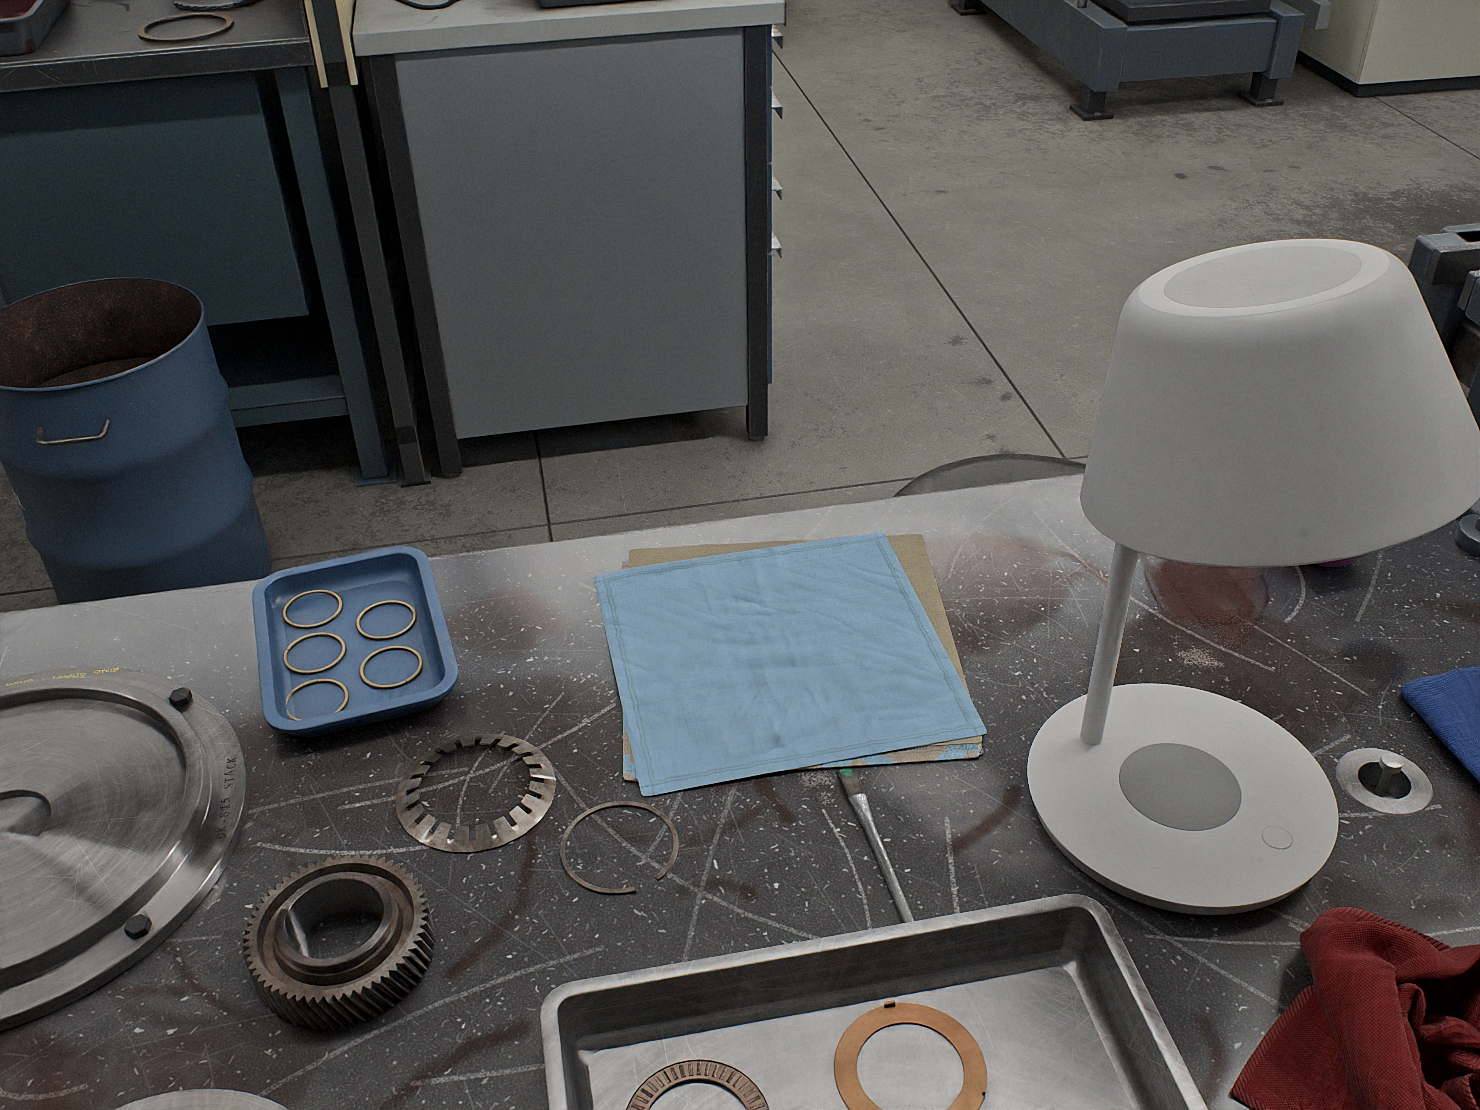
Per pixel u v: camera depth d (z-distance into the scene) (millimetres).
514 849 828
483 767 884
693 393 2702
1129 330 651
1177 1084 653
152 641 989
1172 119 4276
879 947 725
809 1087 694
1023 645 971
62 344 2306
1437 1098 642
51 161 2230
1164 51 4172
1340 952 698
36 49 2134
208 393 2187
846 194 3826
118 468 2092
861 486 2663
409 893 771
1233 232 3588
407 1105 693
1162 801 828
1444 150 4045
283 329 2806
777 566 1042
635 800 859
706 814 848
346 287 2450
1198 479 621
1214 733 874
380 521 2596
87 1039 725
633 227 2465
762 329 2640
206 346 2182
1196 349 612
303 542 2546
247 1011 739
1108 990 718
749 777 872
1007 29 5066
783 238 3595
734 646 968
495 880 809
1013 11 4730
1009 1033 717
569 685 945
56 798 850
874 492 2646
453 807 856
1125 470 657
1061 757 860
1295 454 599
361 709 897
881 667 948
